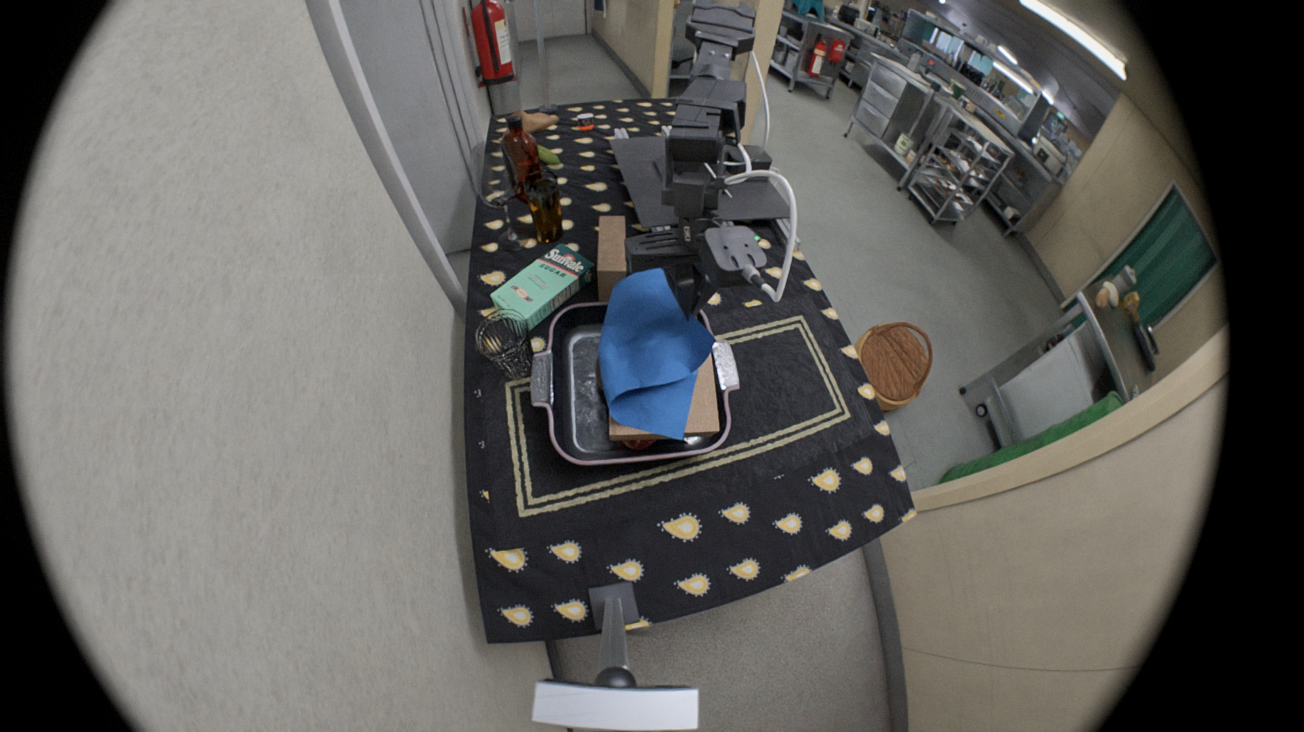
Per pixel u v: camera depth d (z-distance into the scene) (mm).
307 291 278
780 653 848
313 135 268
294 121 229
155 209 84
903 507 438
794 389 544
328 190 313
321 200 300
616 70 3076
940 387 1327
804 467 484
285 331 240
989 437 1175
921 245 1848
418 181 1275
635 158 805
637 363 410
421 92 950
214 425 141
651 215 694
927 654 572
